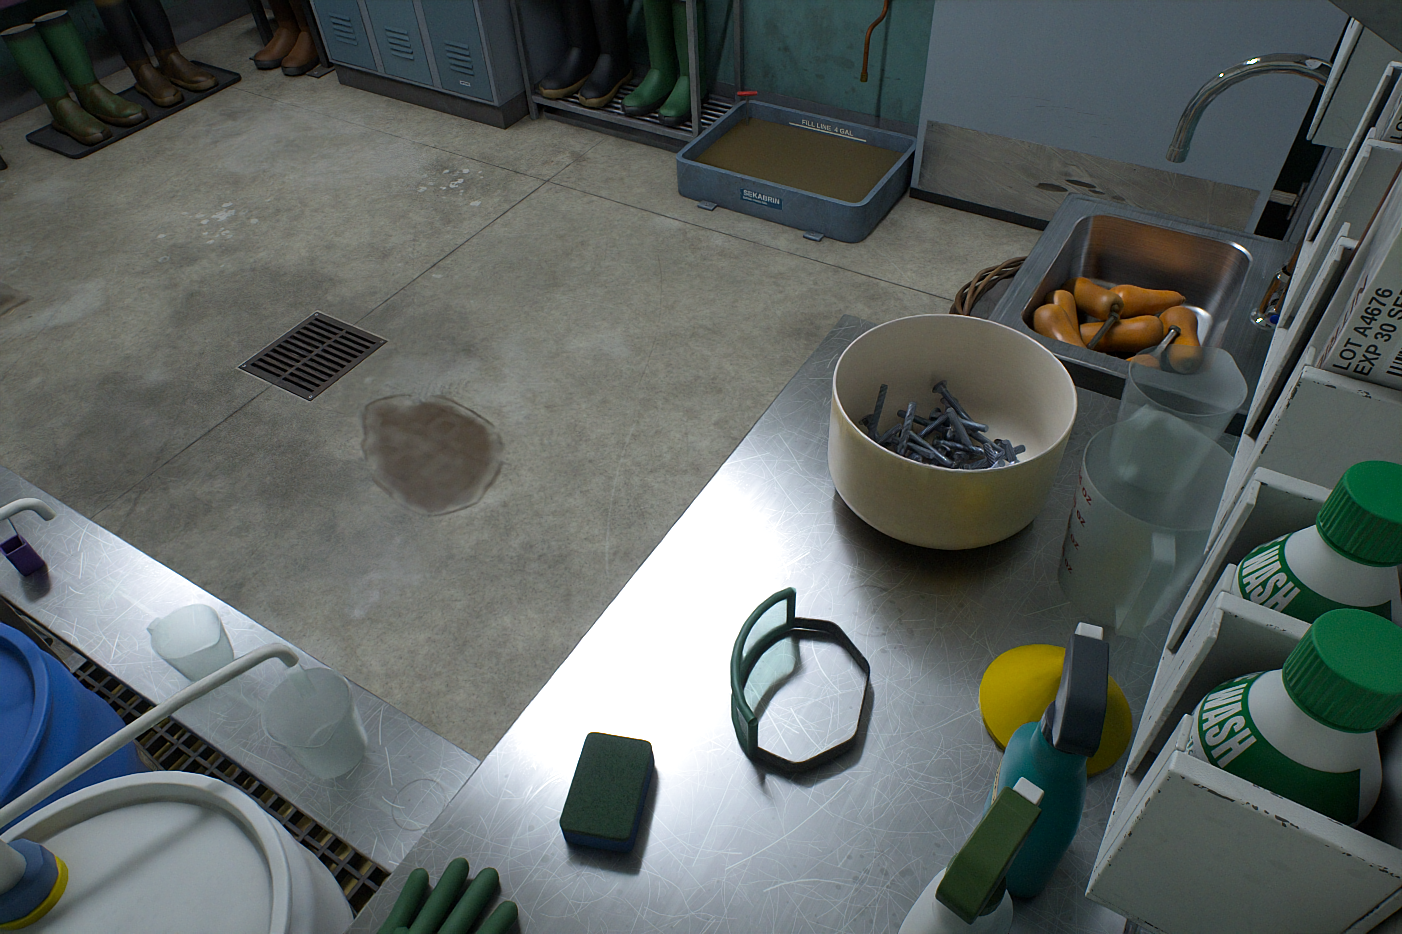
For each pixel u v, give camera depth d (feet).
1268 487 1.598
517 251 10.088
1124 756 2.896
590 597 6.879
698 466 7.751
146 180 11.519
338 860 5.169
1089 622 3.234
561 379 8.594
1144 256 5.174
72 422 8.482
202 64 13.751
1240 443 2.256
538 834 2.808
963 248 9.749
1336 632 1.190
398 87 12.604
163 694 4.041
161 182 11.469
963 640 3.206
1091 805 2.795
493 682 6.422
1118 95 8.671
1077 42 8.571
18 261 10.373
